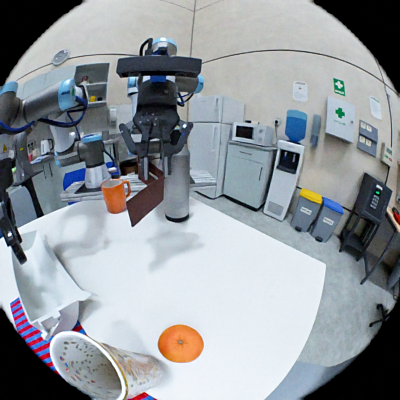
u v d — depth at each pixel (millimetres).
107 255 272
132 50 1361
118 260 266
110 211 412
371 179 655
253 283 236
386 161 476
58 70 606
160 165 569
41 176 930
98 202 477
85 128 1531
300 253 294
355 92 560
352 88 567
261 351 112
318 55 672
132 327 147
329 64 636
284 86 1297
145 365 62
